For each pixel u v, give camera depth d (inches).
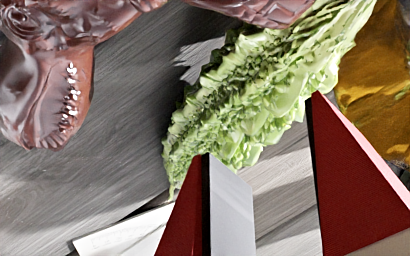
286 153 19.59
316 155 5.52
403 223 4.67
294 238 25.33
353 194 5.07
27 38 9.56
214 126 13.38
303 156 20.14
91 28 9.41
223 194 6.30
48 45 9.81
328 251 4.91
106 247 20.05
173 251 5.88
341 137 5.47
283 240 25.08
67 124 11.45
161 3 9.25
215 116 13.09
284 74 11.66
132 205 18.73
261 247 24.84
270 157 19.42
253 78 11.91
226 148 13.44
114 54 13.48
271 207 22.28
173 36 13.69
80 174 16.52
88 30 9.43
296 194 22.17
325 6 10.90
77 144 15.47
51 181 16.31
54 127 11.58
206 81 12.82
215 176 6.32
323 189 5.27
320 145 5.55
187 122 14.21
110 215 18.73
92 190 17.32
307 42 11.10
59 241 18.86
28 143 11.95
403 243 4.42
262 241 24.48
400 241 4.44
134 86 14.53
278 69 11.49
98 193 17.55
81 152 15.79
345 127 5.50
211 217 6.00
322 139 5.58
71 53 10.13
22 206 16.73
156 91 14.96
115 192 17.83
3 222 17.00
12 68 10.52
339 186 5.19
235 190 6.48
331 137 5.53
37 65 10.16
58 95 10.86
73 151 15.64
